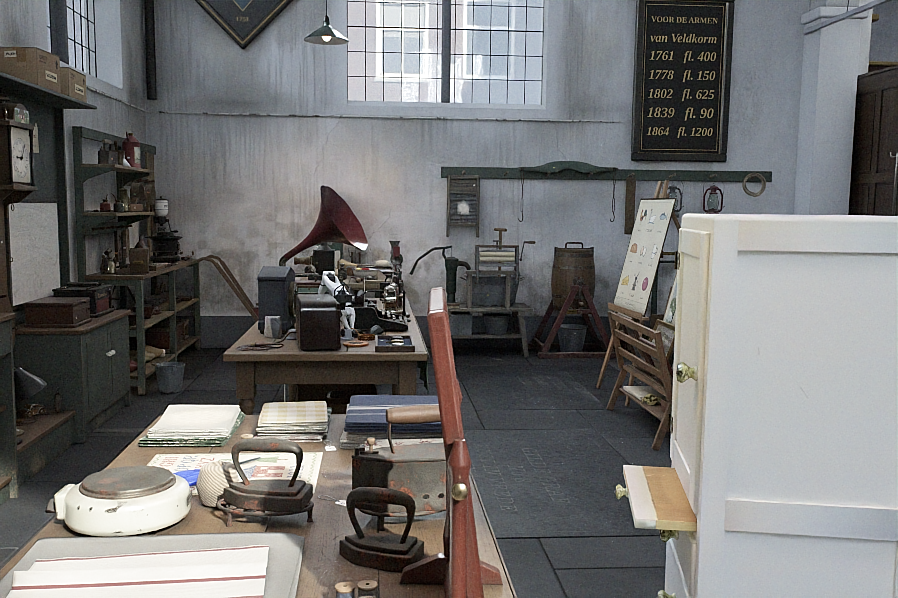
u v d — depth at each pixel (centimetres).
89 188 617.6
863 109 794.3
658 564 324.2
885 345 158.8
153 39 754.2
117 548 135.4
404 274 803.3
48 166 531.9
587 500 393.8
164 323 742.1
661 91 801.1
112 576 121.9
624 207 812.8
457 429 93.9
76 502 142.4
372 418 202.0
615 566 321.8
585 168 796.4
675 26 795.5
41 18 529.5
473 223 794.9
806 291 159.7
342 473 179.0
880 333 158.7
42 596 117.9
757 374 162.4
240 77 772.1
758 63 807.7
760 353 162.0
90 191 619.8
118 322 540.2
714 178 814.1
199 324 784.1
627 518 371.6
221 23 760.4
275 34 770.4
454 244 803.9
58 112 542.2
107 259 591.8
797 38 808.0
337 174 788.3
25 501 384.7
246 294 793.8
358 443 196.9
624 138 805.5
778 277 160.0
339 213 430.1
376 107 784.4
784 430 162.9
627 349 770.0
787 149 819.0
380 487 147.8
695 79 802.4
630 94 801.4
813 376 161.1
